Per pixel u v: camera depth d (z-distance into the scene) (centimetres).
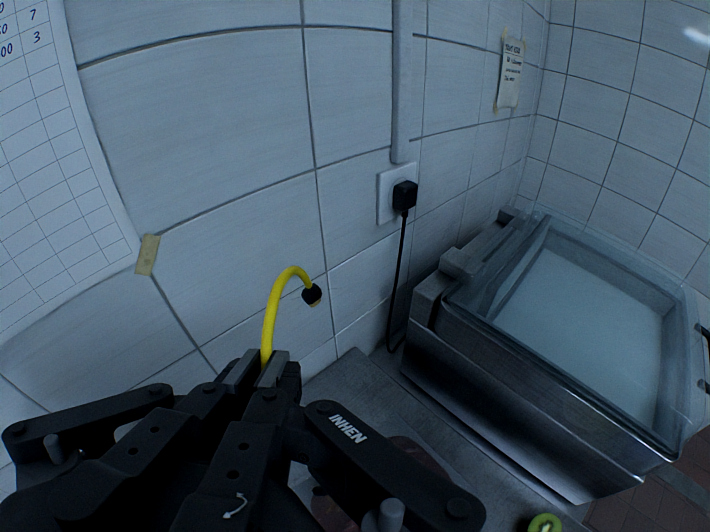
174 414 6.1
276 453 6.1
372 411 45.8
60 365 18.6
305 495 34.9
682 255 51.8
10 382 14.6
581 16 45.7
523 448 38.2
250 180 26.0
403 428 43.0
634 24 35.7
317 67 24.2
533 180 86.0
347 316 50.2
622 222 66.0
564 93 63.1
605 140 60.2
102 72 12.7
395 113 33.4
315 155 29.8
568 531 24.9
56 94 10.9
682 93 35.0
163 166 19.6
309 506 33.6
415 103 35.9
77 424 5.1
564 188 78.1
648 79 41.1
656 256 59.6
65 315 17.8
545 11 49.4
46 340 16.9
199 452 6.3
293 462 39.0
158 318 25.4
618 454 23.1
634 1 31.6
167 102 17.3
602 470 25.8
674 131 41.8
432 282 44.0
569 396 27.7
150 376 27.4
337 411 7.8
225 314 31.5
